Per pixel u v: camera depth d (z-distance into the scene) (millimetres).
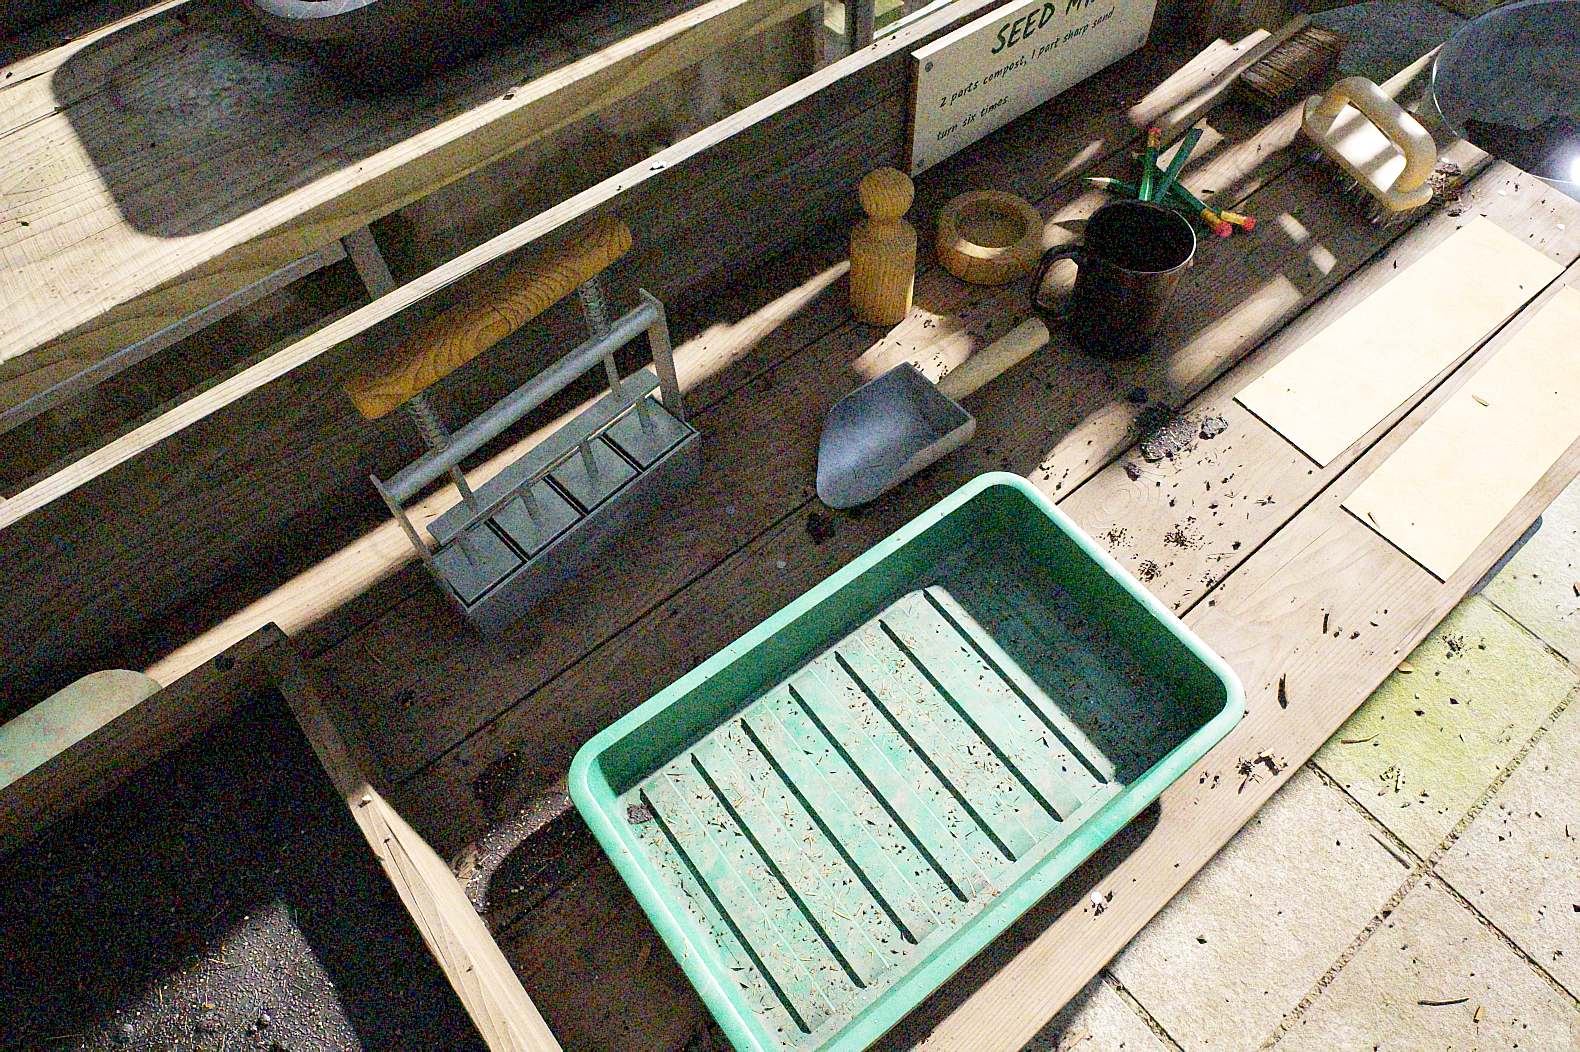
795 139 846
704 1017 593
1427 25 2584
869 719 688
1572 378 833
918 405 820
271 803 595
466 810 663
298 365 678
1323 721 680
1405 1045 1322
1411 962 1378
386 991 538
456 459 617
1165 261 829
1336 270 909
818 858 639
